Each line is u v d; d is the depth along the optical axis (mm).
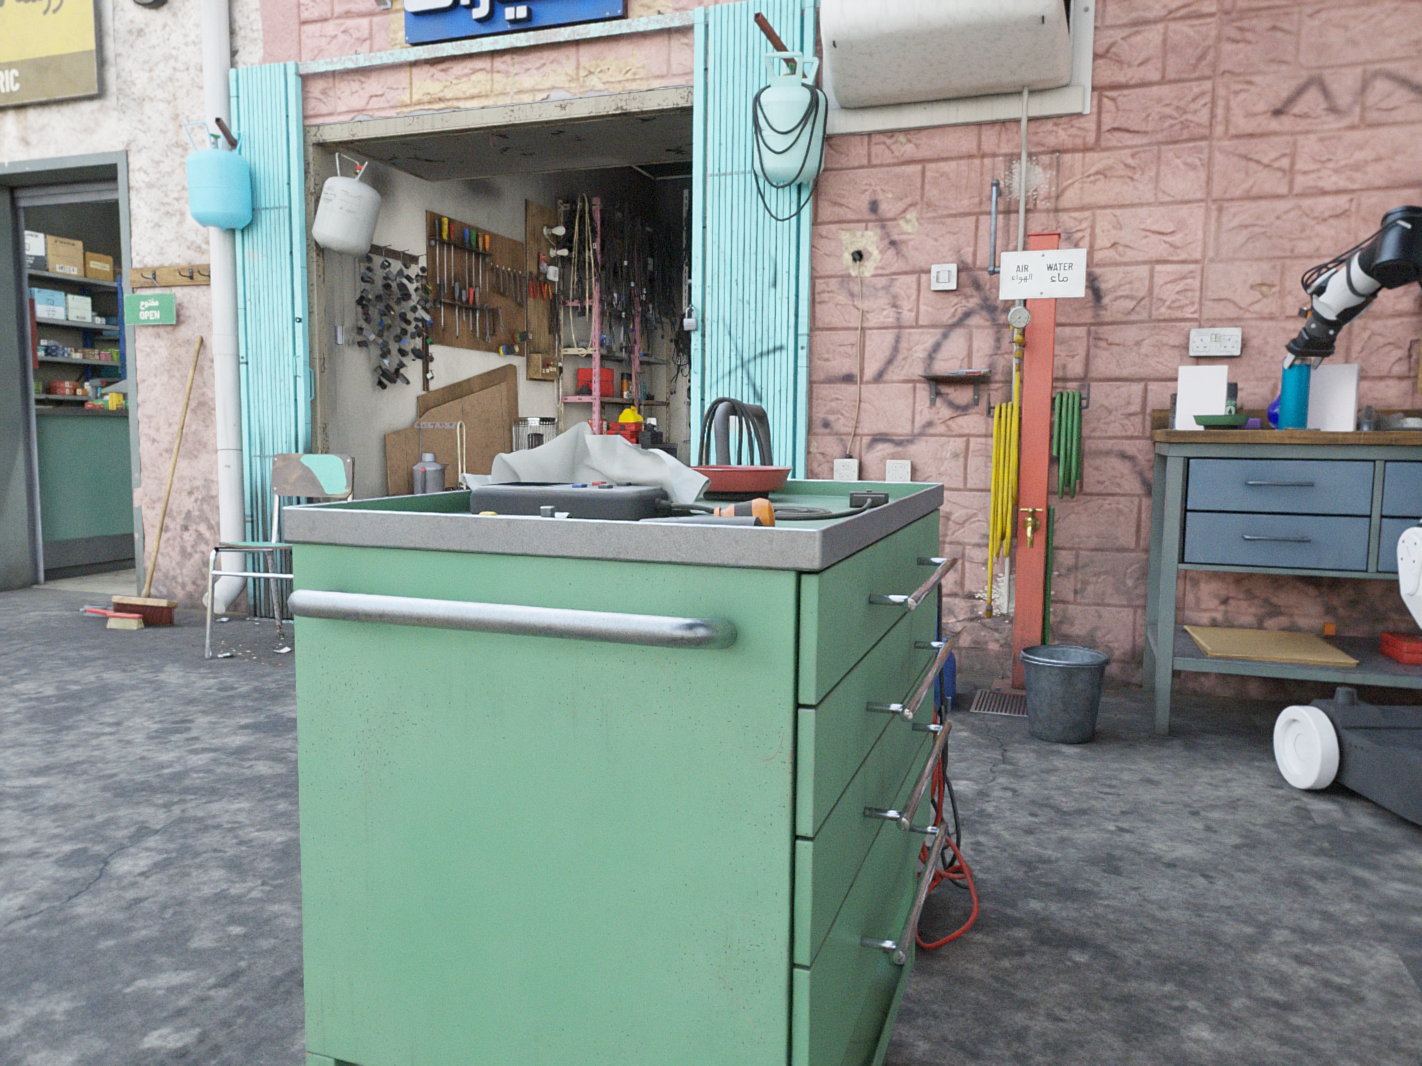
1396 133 3210
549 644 827
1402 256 2275
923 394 3760
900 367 3782
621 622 729
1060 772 2715
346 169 5000
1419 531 2460
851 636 877
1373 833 2325
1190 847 2232
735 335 3879
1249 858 2177
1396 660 2993
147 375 4958
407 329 5501
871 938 977
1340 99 3253
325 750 911
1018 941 1810
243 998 1610
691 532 772
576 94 4109
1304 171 3299
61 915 1879
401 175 5400
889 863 1126
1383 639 3090
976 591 3751
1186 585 3526
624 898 825
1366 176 3246
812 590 756
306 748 918
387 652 880
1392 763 2345
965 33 3202
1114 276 3512
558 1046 858
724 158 3834
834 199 3799
